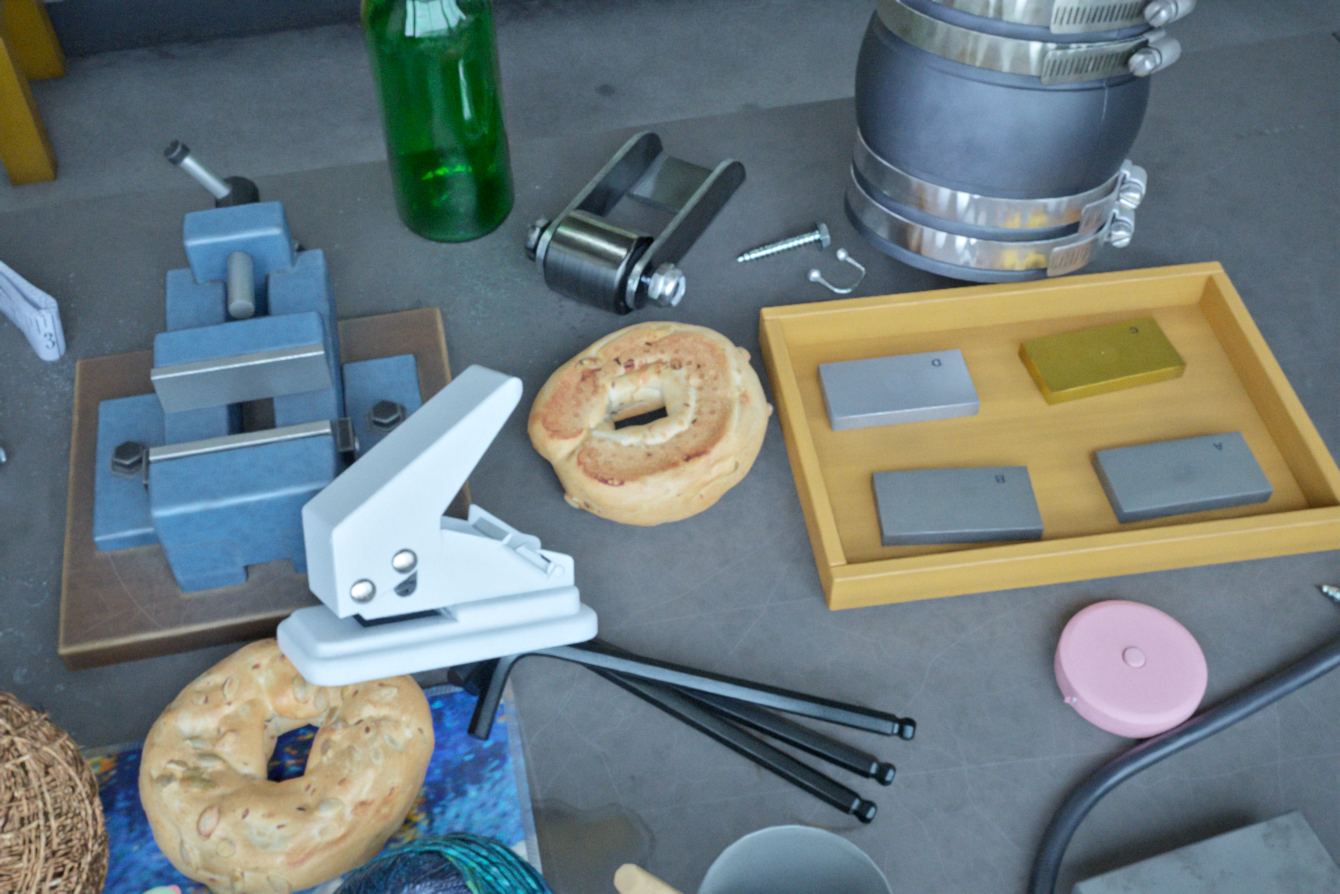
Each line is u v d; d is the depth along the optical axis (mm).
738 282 639
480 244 656
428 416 479
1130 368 589
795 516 555
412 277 642
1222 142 702
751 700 481
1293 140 703
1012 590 533
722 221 666
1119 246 615
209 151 2079
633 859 465
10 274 615
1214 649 516
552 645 478
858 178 621
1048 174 569
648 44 2247
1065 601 529
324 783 448
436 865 404
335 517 452
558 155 697
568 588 488
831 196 677
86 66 2213
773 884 415
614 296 603
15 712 419
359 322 604
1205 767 486
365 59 2223
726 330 620
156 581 519
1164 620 509
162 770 449
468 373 490
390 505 453
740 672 510
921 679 508
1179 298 621
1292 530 526
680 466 533
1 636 521
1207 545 526
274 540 502
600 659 491
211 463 493
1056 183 574
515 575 481
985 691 505
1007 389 592
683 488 532
